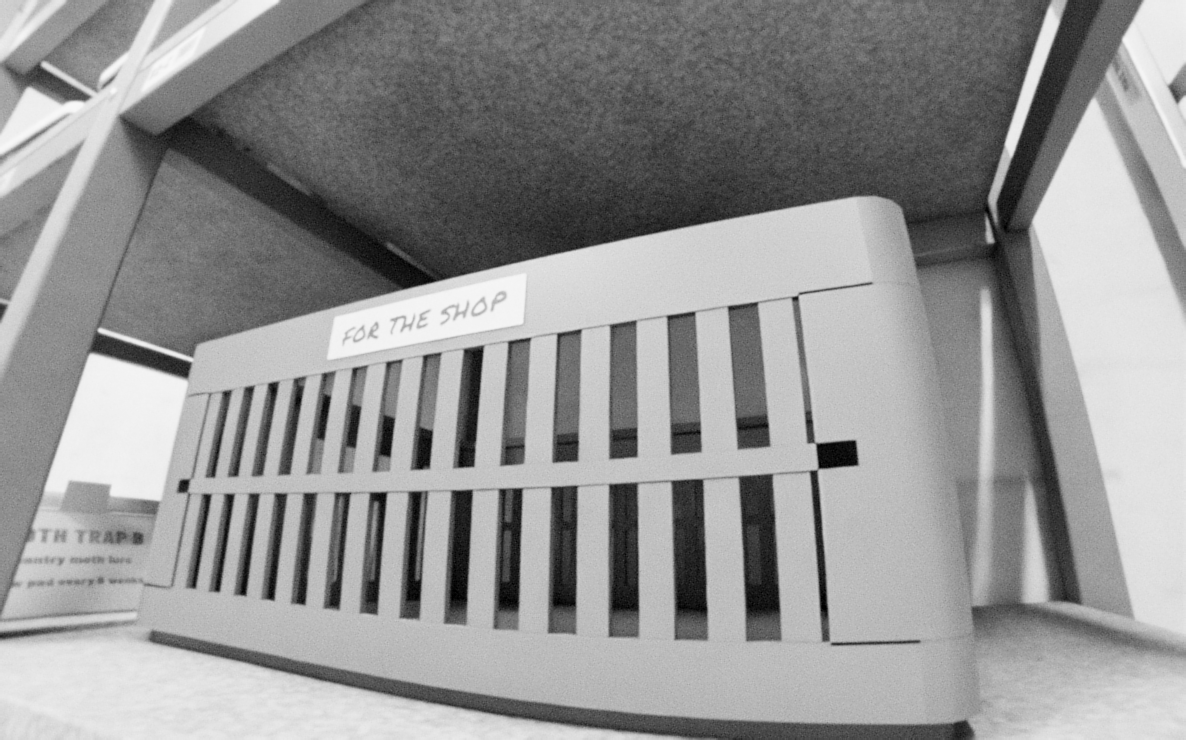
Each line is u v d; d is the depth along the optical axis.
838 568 0.146
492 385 0.206
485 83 0.356
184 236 0.509
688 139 0.414
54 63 0.695
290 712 0.157
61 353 0.273
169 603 0.239
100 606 0.322
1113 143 0.489
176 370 0.837
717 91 0.366
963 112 0.372
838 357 0.164
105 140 0.303
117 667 0.194
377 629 0.191
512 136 0.407
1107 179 0.482
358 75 0.340
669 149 0.425
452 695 0.181
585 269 0.207
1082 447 0.391
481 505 0.192
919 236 0.505
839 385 0.162
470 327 0.218
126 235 0.310
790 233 0.182
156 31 0.335
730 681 0.146
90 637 0.247
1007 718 0.144
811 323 0.170
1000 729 0.136
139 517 0.381
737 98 0.372
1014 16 0.294
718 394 0.175
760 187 0.470
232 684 0.182
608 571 0.169
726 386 0.174
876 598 0.140
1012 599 0.417
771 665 0.144
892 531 0.144
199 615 0.228
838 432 0.158
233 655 0.224
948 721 0.125
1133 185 0.471
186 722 0.140
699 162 0.440
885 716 0.130
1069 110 0.320
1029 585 0.415
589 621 0.166
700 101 0.376
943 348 0.502
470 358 0.661
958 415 0.480
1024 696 0.163
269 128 0.379
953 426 0.479
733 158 0.434
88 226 0.291
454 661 0.177
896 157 0.425
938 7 0.293
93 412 1.185
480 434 0.202
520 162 0.437
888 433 0.152
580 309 0.202
